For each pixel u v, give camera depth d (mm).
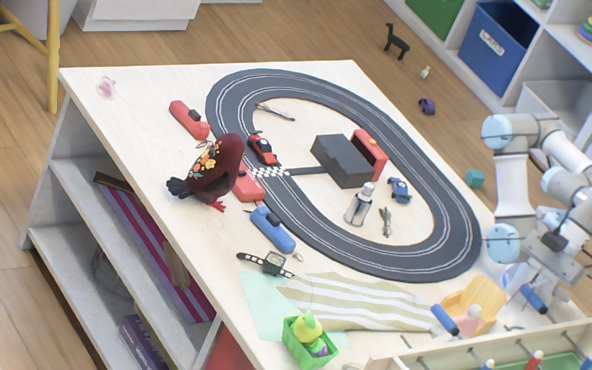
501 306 3090
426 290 3167
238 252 3067
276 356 2836
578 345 3094
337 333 2950
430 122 4918
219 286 2955
